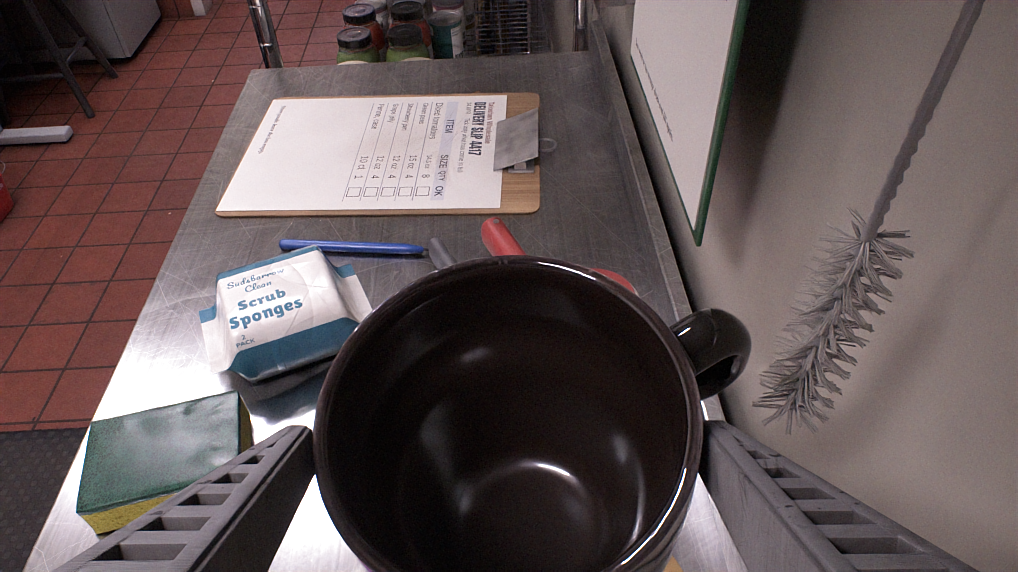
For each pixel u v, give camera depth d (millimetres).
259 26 946
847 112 314
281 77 926
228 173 774
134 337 605
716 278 520
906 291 275
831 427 346
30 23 2864
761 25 408
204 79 2869
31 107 2766
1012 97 213
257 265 569
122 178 2391
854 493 326
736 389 488
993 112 222
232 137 827
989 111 224
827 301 193
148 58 3027
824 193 340
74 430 1648
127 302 1959
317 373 568
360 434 169
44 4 2815
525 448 215
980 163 229
